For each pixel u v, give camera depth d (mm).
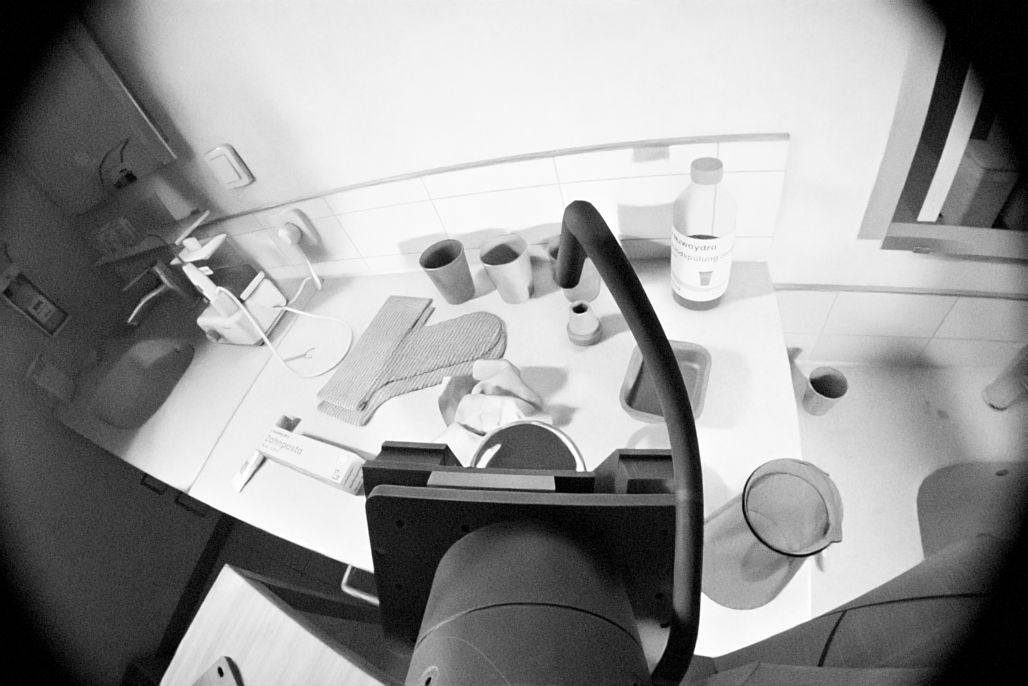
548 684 65
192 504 1363
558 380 499
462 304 642
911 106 314
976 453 456
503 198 568
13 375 817
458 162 548
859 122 352
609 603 91
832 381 576
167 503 1269
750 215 481
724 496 359
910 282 475
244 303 697
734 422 401
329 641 389
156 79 516
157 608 1178
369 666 370
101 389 890
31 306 815
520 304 604
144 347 967
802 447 572
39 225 859
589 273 522
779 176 428
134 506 1153
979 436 468
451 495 118
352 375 589
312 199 658
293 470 523
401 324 642
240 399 657
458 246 616
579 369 501
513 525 113
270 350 721
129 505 1136
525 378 516
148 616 1140
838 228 459
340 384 585
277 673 356
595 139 472
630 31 363
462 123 498
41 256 876
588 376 491
